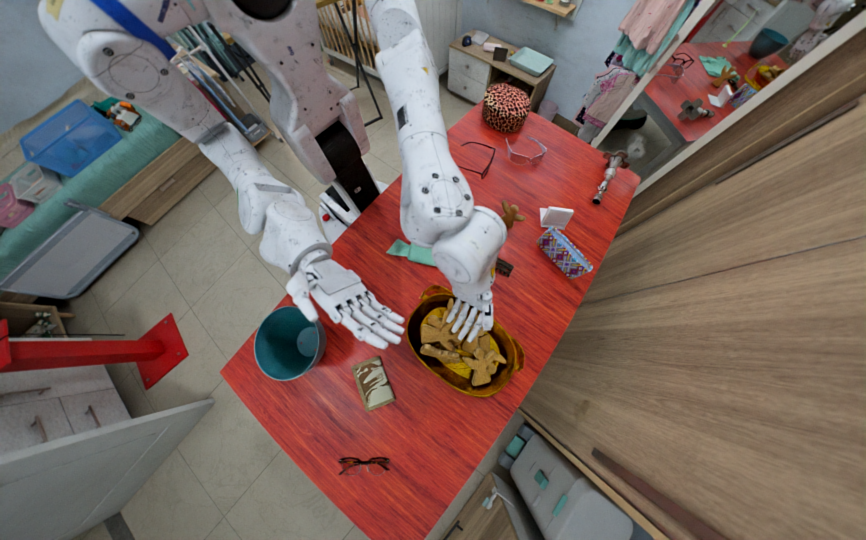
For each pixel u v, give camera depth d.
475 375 0.565
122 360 1.122
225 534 1.036
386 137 1.871
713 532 0.238
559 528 0.672
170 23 0.239
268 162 1.812
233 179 0.401
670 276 0.691
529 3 1.323
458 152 0.848
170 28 0.245
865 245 0.269
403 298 0.682
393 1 0.334
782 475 0.223
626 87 1.112
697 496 0.281
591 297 1.131
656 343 0.544
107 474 0.844
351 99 0.541
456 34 1.724
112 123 1.340
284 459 1.166
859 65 0.388
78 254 1.304
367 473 0.539
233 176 0.402
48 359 0.822
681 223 0.802
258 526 1.055
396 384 0.609
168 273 1.510
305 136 0.514
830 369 0.239
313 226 0.352
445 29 1.612
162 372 1.285
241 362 0.621
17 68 1.261
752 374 0.317
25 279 1.144
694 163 0.790
